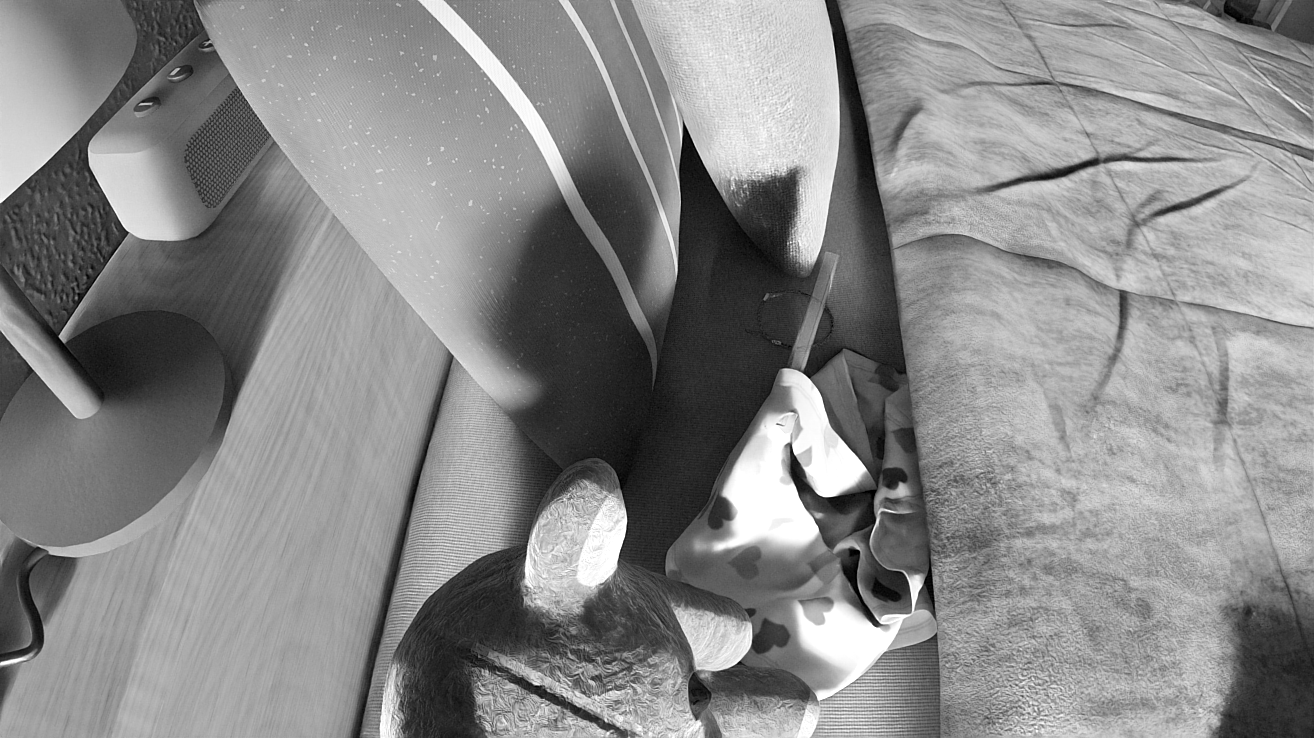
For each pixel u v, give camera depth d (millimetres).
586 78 376
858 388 541
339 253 358
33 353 204
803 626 412
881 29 777
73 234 312
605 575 209
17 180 124
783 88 497
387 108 270
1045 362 468
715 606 332
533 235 346
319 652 356
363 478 420
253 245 329
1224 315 550
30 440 233
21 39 118
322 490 362
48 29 126
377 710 384
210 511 250
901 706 391
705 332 571
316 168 278
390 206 295
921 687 398
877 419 520
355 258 388
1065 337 487
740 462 388
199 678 242
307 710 338
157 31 353
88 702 188
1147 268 580
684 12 442
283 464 318
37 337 203
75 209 311
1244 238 630
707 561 426
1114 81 827
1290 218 666
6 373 272
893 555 431
